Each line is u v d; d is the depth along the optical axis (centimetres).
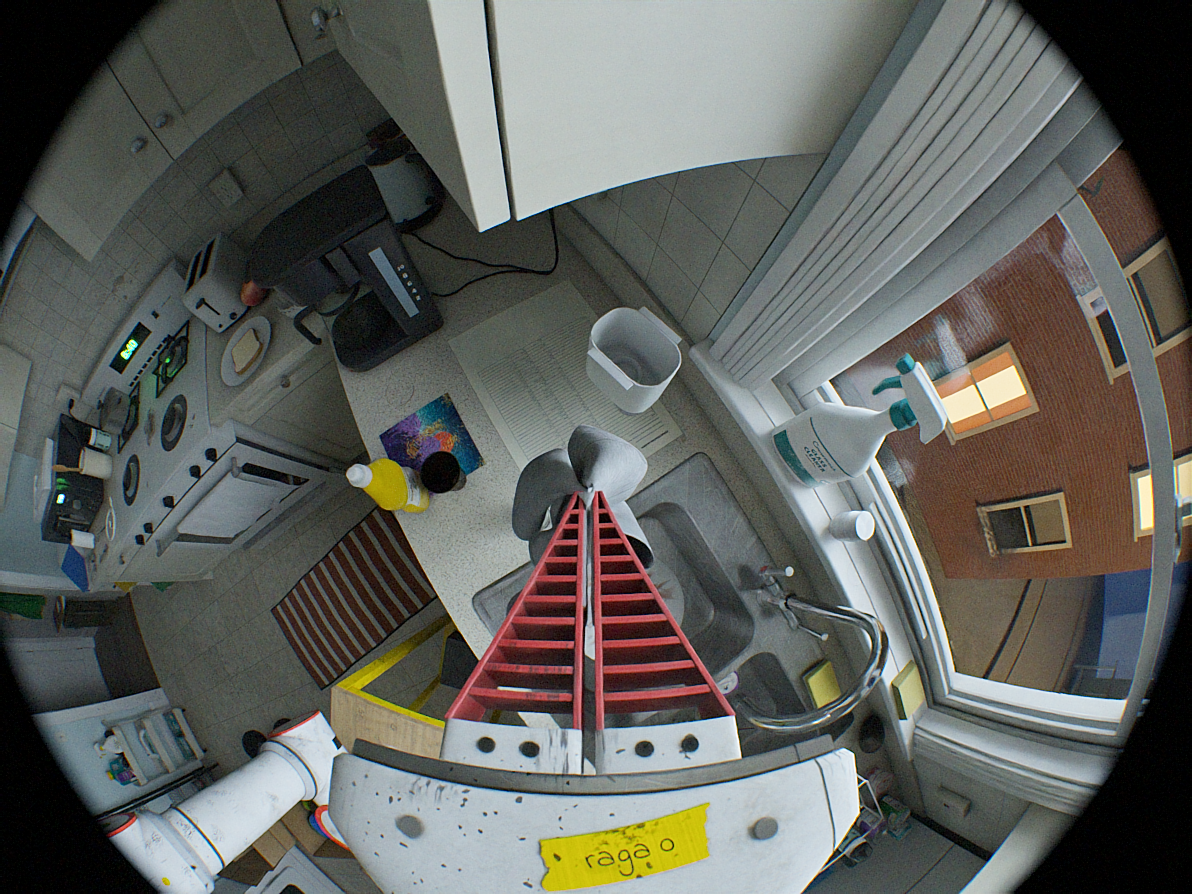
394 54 9.7
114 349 45.6
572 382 68.1
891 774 42.1
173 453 57.7
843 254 25.9
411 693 127.1
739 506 63.8
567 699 7.8
